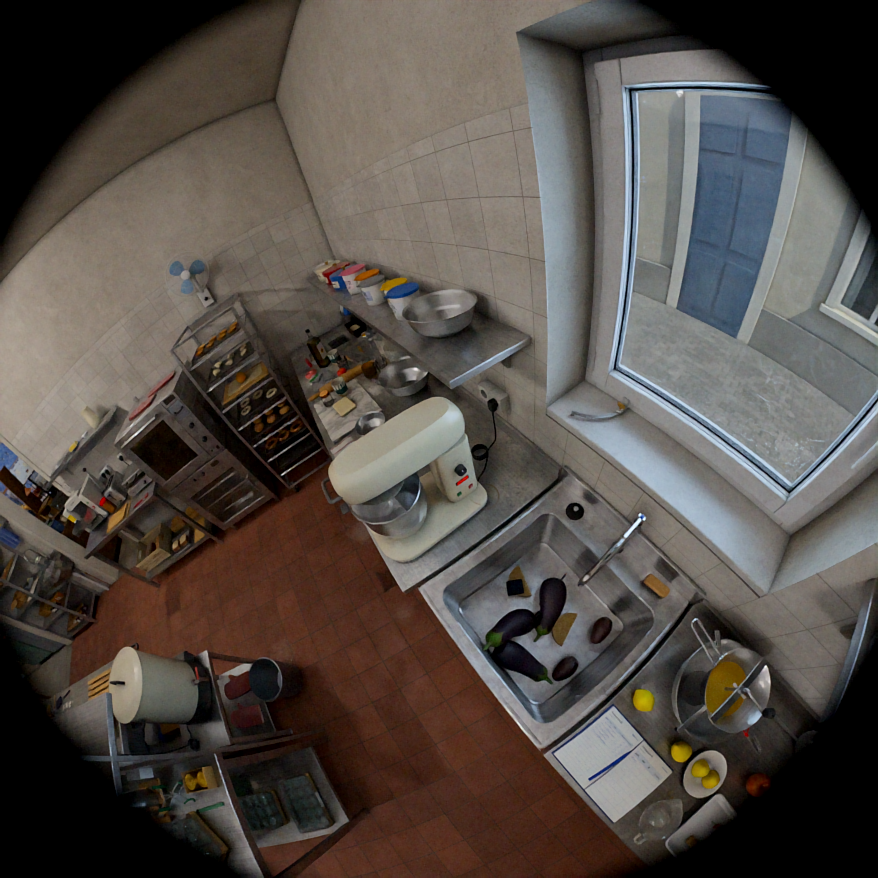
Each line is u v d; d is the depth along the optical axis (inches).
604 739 17.91
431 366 30.30
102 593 78.78
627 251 21.29
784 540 16.53
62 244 27.72
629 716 18.93
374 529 33.87
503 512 40.01
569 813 25.51
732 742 11.80
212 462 70.97
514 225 22.19
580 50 9.31
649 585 27.20
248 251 64.18
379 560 75.44
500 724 43.02
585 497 37.01
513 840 23.59
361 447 29.93
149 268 48.82
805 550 12.60
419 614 63.86
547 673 32.20
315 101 29.58
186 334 66.05
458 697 48.89
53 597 53.62
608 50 8.20
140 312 53.25
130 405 63.47
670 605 25.53
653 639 23.77
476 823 27.75
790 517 15.62
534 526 39.67
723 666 15.49
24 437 38.20
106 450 62.83
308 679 55.15
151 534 88.24
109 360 52.74
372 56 15.88
